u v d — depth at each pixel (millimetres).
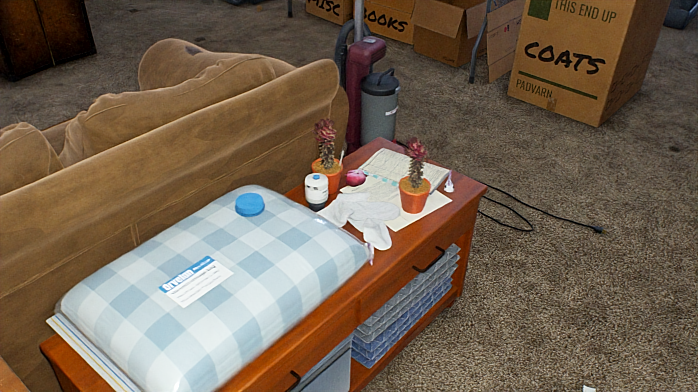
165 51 2341
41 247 1337
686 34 4158
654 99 3401
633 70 3199
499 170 2821
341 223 1669
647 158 2919
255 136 1693
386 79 2272
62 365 1293
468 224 1856
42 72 3561
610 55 2924
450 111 3259
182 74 2224
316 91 1787
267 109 1662
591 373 1928
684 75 3651
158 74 2312
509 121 3183
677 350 2004
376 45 2219
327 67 1802
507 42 3560
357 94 2343
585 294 2199
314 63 1792
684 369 1942
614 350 2000
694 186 2744
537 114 3245
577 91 3117
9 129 1479
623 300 2178
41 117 3150
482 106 3311
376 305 1592
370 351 1748
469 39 3643
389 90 2239
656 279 2265
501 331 2058
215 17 4296
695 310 2146
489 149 2962
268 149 1795
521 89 3330
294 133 1854
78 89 3401
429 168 1876
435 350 1990
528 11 3103
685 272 2298
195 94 1629
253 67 1775
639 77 3358
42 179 1294
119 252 1541
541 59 3171
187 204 1648
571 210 2592
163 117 1544
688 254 2380
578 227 2504
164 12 4351
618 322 2095
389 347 1847
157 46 2371
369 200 1766
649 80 3588
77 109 3217
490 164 2869
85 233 1420
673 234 2474
